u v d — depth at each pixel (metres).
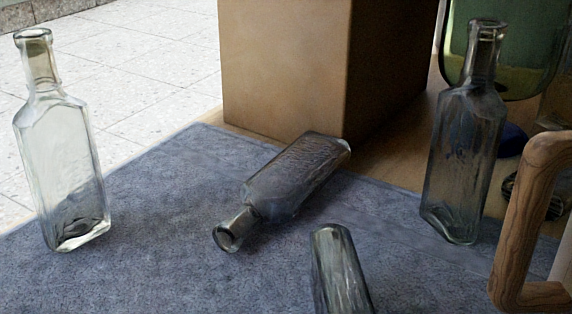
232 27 0.493
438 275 0.352
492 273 0.295
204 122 0.556
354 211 0.414
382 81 0.503
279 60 0.475
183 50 1.512
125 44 1.566
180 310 0.331
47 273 0.361
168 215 0.414
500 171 0.466
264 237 0.389
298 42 0.455
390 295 0.338
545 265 0.359
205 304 0.335
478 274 0.353
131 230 0.399
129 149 1.036
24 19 1.708
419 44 0.554
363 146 0.507
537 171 0.250
